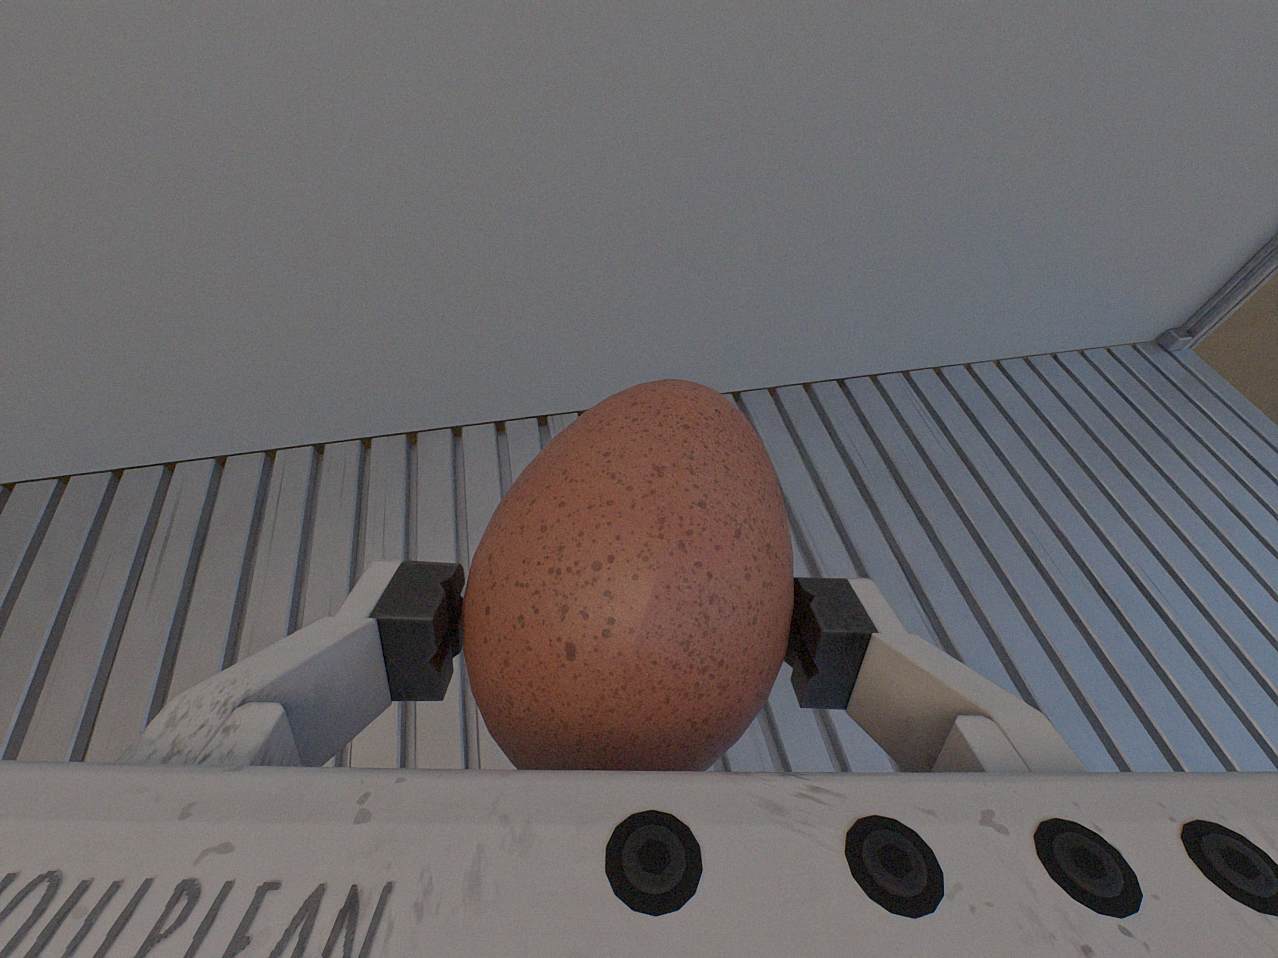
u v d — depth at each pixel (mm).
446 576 93
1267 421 557
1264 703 383
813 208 386
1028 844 50
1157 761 355
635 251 381
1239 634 413
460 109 289
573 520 81
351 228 325
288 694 72
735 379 511
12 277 302
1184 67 364
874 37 307
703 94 311
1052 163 401
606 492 83
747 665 82
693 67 299
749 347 482
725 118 324
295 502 421
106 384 367
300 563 399
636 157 330
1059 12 318
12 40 229
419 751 329
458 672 357
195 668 346
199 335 355
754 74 309
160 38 240
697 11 279
